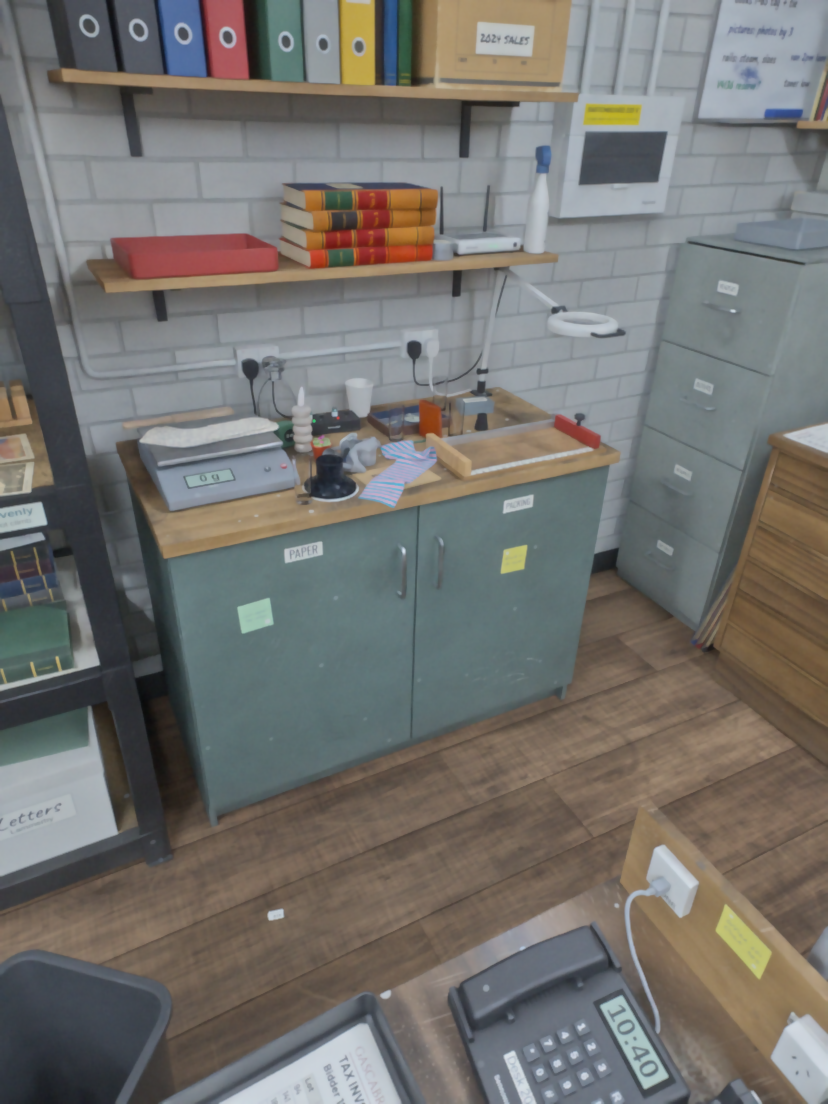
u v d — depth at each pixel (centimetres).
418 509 179.1
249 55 157.8
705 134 237.9
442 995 91.5
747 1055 87.1
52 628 165.7
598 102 207.1
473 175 209.2
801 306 219.3
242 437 177.6
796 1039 76.9
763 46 230.9
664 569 286.4
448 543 188.2
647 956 96.4
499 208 217.4
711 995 92.6
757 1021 86.5
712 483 256.5
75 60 135.9
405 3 160.0
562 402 263.2
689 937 94.1
